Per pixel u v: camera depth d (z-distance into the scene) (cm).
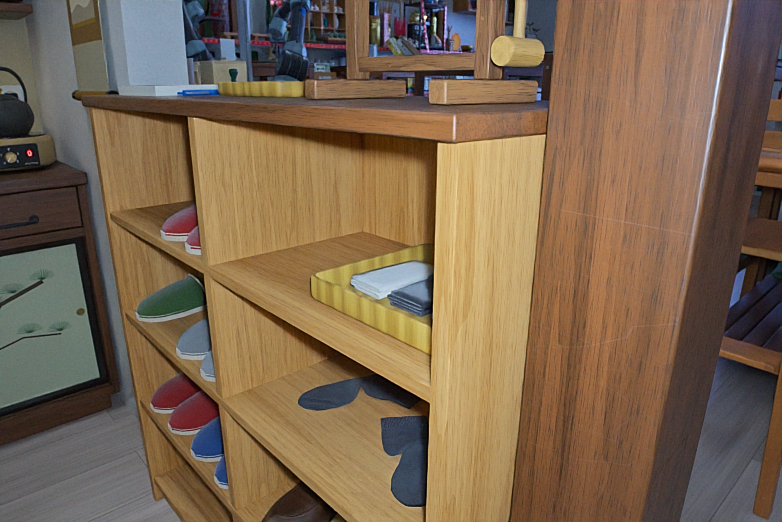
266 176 77.5
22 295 141.2
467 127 36.5
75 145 146.8
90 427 154.9
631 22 35.0
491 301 44.2
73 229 143.3
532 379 47.3
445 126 36.2
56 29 138.7
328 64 388.0
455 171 37.7
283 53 252.8
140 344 116.1
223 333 78.7
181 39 110.0
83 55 118.5
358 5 60.5
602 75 37.2
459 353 42.9
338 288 58.6
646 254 37.6
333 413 78.1
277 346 85.9
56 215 139.6
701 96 32.9
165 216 102.1
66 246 145.9
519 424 52.5
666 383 38.4
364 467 67.0
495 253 43.0
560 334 44.2
